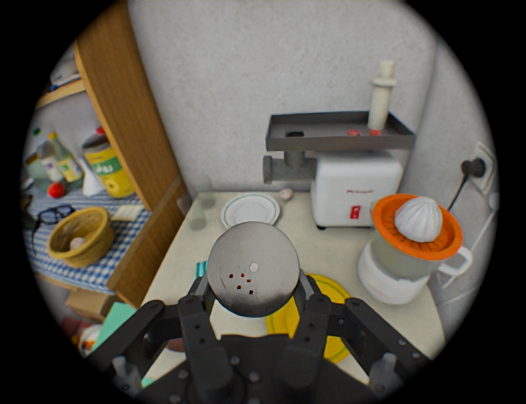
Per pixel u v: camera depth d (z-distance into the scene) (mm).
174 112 639
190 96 602
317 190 524
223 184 798
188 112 634
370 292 426
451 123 427
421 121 553
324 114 534
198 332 82
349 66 505
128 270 509
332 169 470
